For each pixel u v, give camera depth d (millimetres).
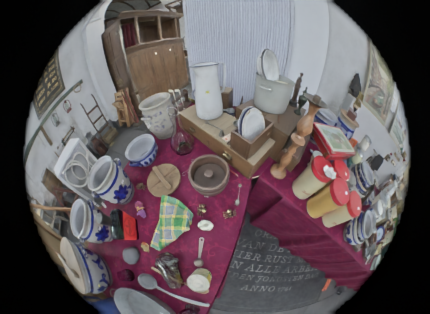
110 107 1860
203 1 337
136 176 612
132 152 641
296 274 646
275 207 594
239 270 798
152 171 607
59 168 510
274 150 608
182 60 2817
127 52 1182
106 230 322
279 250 877
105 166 448
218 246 402
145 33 1759
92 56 771
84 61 724
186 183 585
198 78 509
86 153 934
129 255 298
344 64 356
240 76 853
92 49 650
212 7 390
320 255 435
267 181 574
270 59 495
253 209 955
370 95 289
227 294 624
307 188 426
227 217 462
